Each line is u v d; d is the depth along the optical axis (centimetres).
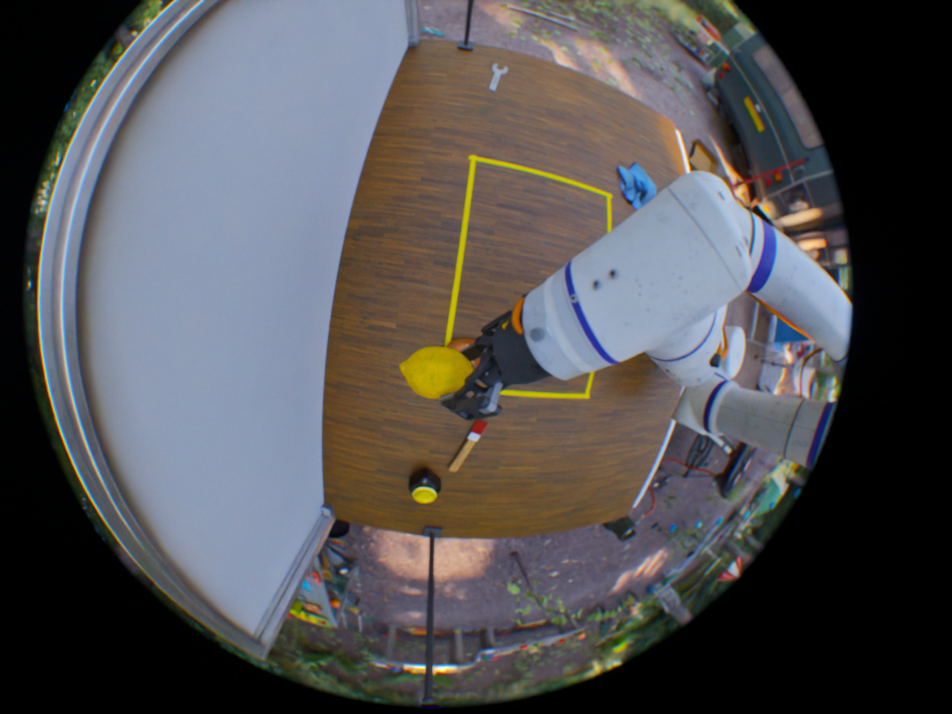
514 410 68.0
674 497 131.3
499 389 26.1
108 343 8.9
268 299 38.8
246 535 23.7
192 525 12.9
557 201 70.1
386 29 49.6
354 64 43.5
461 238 69.7
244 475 29.0
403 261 69.5
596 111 71.6
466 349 37.1
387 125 71.0
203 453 20.7
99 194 6.1
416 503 66.8
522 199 70.1
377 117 70.4
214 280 25.1
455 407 27.9
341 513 66.5
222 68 14.1
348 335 68.8
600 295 15.9
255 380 35.8
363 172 70.4
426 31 147.3
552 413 68.0
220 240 25.0
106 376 8.0
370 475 67.2
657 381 68.1
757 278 13.4
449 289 69.2
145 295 14.0
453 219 69.9
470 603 129.3
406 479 67.2
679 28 161.9
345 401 68.1
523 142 70.8
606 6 153.9
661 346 15.2
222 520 19.5
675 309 12.1
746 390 27.5
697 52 140.0
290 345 48.2
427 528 65.2
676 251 11.2
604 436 67.5
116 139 5.8
